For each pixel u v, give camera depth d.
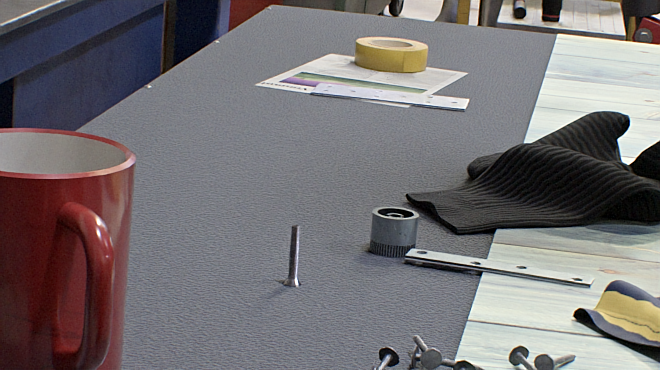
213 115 1.254
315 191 1.066
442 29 1.722
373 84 1.413
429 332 0.825
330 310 0.846
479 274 0.923
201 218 0.987
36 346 0.687
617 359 0.798
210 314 0.826
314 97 1.345
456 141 1.233
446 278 0.912
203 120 1.235
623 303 0.849
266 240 0.954
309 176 1.101
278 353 0.781
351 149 1.183
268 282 0.881
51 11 1.209
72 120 1.590
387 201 1.056
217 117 1.248
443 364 0.771
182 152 1.137
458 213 1.023
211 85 1.359
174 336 0.792
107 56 1.677
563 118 1.327
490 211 1.027
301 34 1.626
